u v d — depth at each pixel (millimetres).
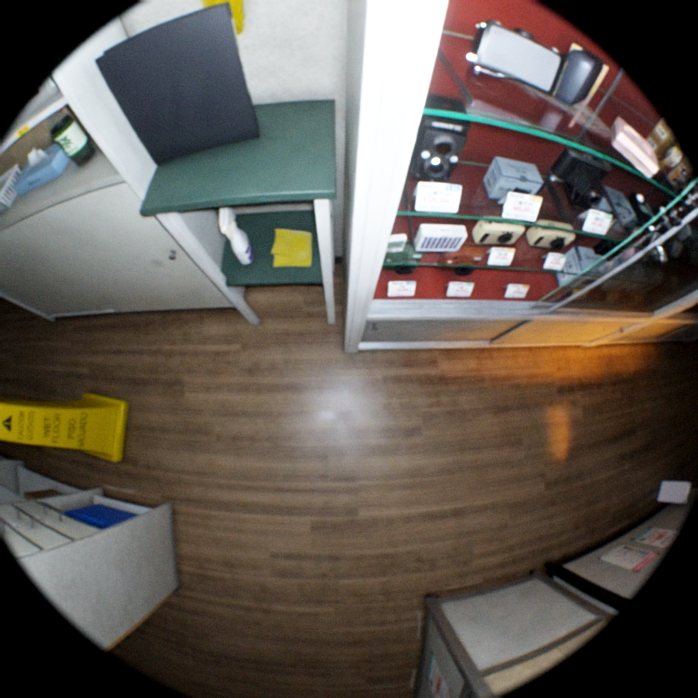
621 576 613
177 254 831
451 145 391
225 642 915
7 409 592
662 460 1112
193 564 1036
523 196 442
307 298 1373
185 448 1183
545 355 1303
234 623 955
